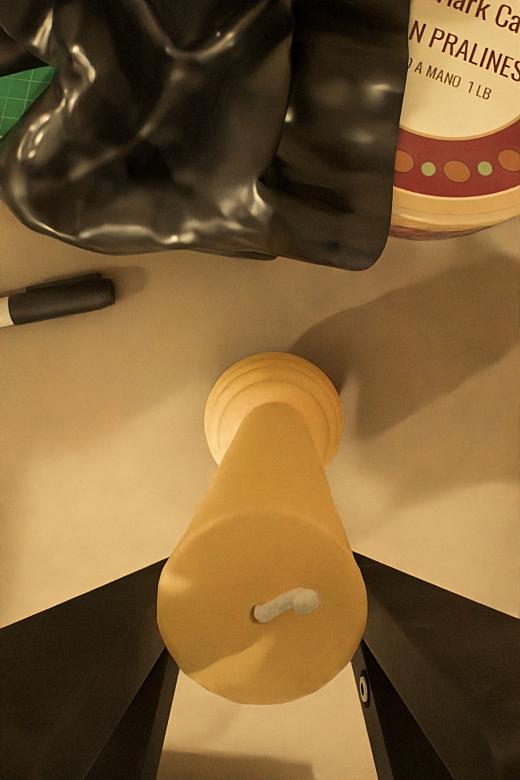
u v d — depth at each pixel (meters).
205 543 0.097
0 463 0.383
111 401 0.381
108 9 0.270
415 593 0.112
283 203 0.280
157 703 0.114
